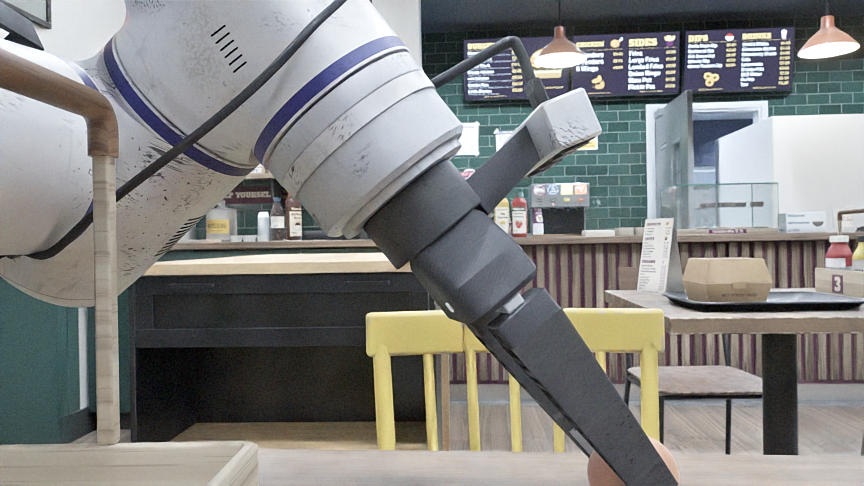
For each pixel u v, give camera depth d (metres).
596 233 3.626
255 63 0.305
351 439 1.746
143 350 1.625
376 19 0.329
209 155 0.338
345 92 0.305
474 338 0.915
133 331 1.583
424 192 0.325
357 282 1.543
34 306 2.068
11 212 0.272
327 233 0.340
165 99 0.319
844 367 3.502
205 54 0.310
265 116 0.312
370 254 2.392
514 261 0.309
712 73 5.919
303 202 0.337
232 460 0.249
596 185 6.109
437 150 0.323
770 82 5.895
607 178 6.101
